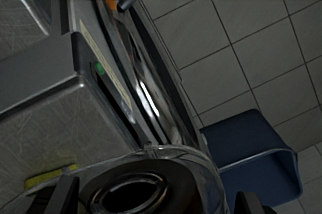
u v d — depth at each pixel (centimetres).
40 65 63.3
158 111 85.3
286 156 177.2
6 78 64.6
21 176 62.2
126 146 62.8
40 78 61.0
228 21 167.5
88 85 57.9
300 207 186.9
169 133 86.9
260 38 173.3
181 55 171.3
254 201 19.8
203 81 178.7
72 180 19.9
